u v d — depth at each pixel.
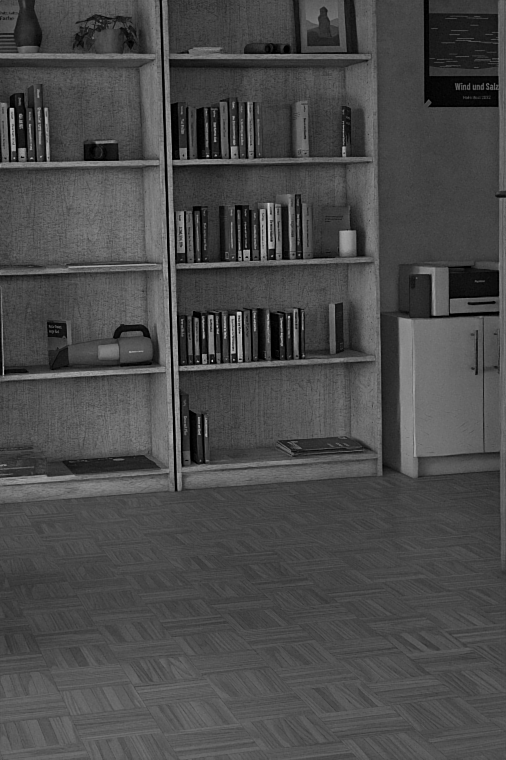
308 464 5.643
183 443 5.515
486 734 2.930
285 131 5.781
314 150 5.819
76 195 5.594
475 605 3.858
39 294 5.597
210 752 2.869
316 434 5.948
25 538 4.774
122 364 5.488
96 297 5.655
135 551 4.556
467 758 2.807
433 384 5.602
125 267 5.363
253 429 5.876
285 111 5.772
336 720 3.028
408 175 5.969
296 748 2.879
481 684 3.231
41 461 5.357
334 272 5.895
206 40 5.661
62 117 5.550
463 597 3.938
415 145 5.963
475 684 3.232
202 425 5.557
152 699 3.185
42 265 5.579
